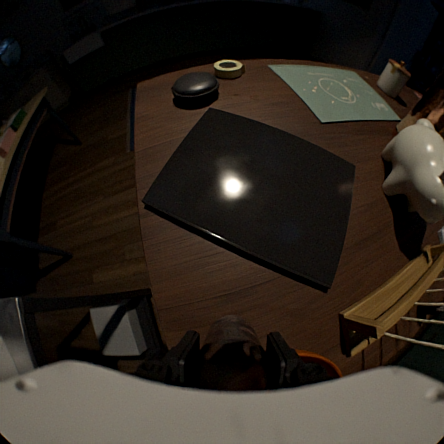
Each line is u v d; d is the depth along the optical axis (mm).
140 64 1673
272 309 161
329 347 143
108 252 1102
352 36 1067
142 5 1076
